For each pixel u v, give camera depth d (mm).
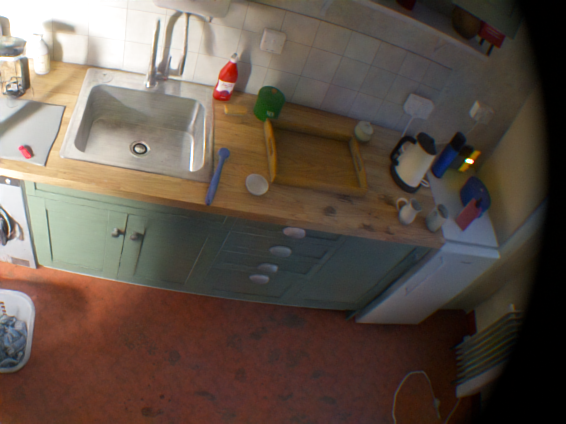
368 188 1399
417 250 1351
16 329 1964
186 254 1712
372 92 1512
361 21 1305
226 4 1254
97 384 1814
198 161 1561
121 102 1771
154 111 1766
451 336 1751
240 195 1384
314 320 1966
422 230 1265
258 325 1976
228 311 2036
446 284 1447
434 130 1533
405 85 1422
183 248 1681
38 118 1601
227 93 1641
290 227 1416
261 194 1357
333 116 1650
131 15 1574
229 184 1413
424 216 1305
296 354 1854
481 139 1442
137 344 1941
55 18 1657
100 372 1852
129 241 1708
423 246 1323
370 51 1375
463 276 1369
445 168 1444
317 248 1483
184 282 1907
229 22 1490
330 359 1811
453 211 1383
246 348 1901
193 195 1385
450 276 1391
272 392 1738
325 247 1467
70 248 1874
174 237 1633
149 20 1573
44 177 1435
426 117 1448
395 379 1665
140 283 1983
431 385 1580
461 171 1531
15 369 1616
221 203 1364
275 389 1746
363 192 1349
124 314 2042
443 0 1074
